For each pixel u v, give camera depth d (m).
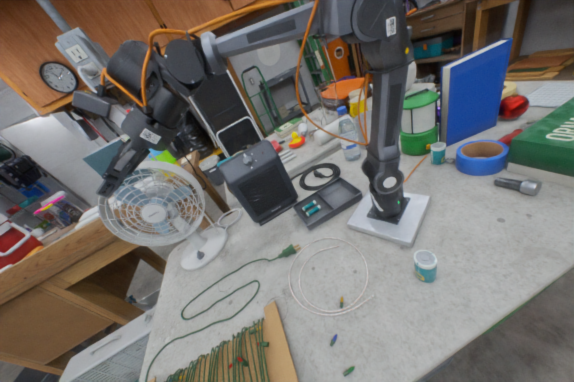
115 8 2.312
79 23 2.270
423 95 0.569
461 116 0.581
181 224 0.601
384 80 0.326
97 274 1.051
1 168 2.657
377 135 0.384
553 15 1.700
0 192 3.002
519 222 0.390
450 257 0.392
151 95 0.320
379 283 0.407
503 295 0.321
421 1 2.502
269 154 0.622
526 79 1.621
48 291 0.830
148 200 0.578
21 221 3.050
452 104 0.557
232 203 0.914
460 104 0.561
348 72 4.000
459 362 0.768
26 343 0.897
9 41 2.161
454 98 0.549
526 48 1.931
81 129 2.888
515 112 0.576
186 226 0.613
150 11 2.415
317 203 0.666
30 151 3.169
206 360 0.409
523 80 1.639
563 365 0.673
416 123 0.595
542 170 0.426
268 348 0.377
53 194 3.102
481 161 0.480
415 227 0.449
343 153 0.850
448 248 0.406
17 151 3.078
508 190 0.447
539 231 0.366
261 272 0.547
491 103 0.572
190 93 0.329
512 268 0.342
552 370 0.674
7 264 0.874
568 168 0.387
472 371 0.740
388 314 0.362
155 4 2.404
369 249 0.472
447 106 0.567
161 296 0.631
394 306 0.368
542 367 0.686
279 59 3.693
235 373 0.351
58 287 0.837
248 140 2.999
